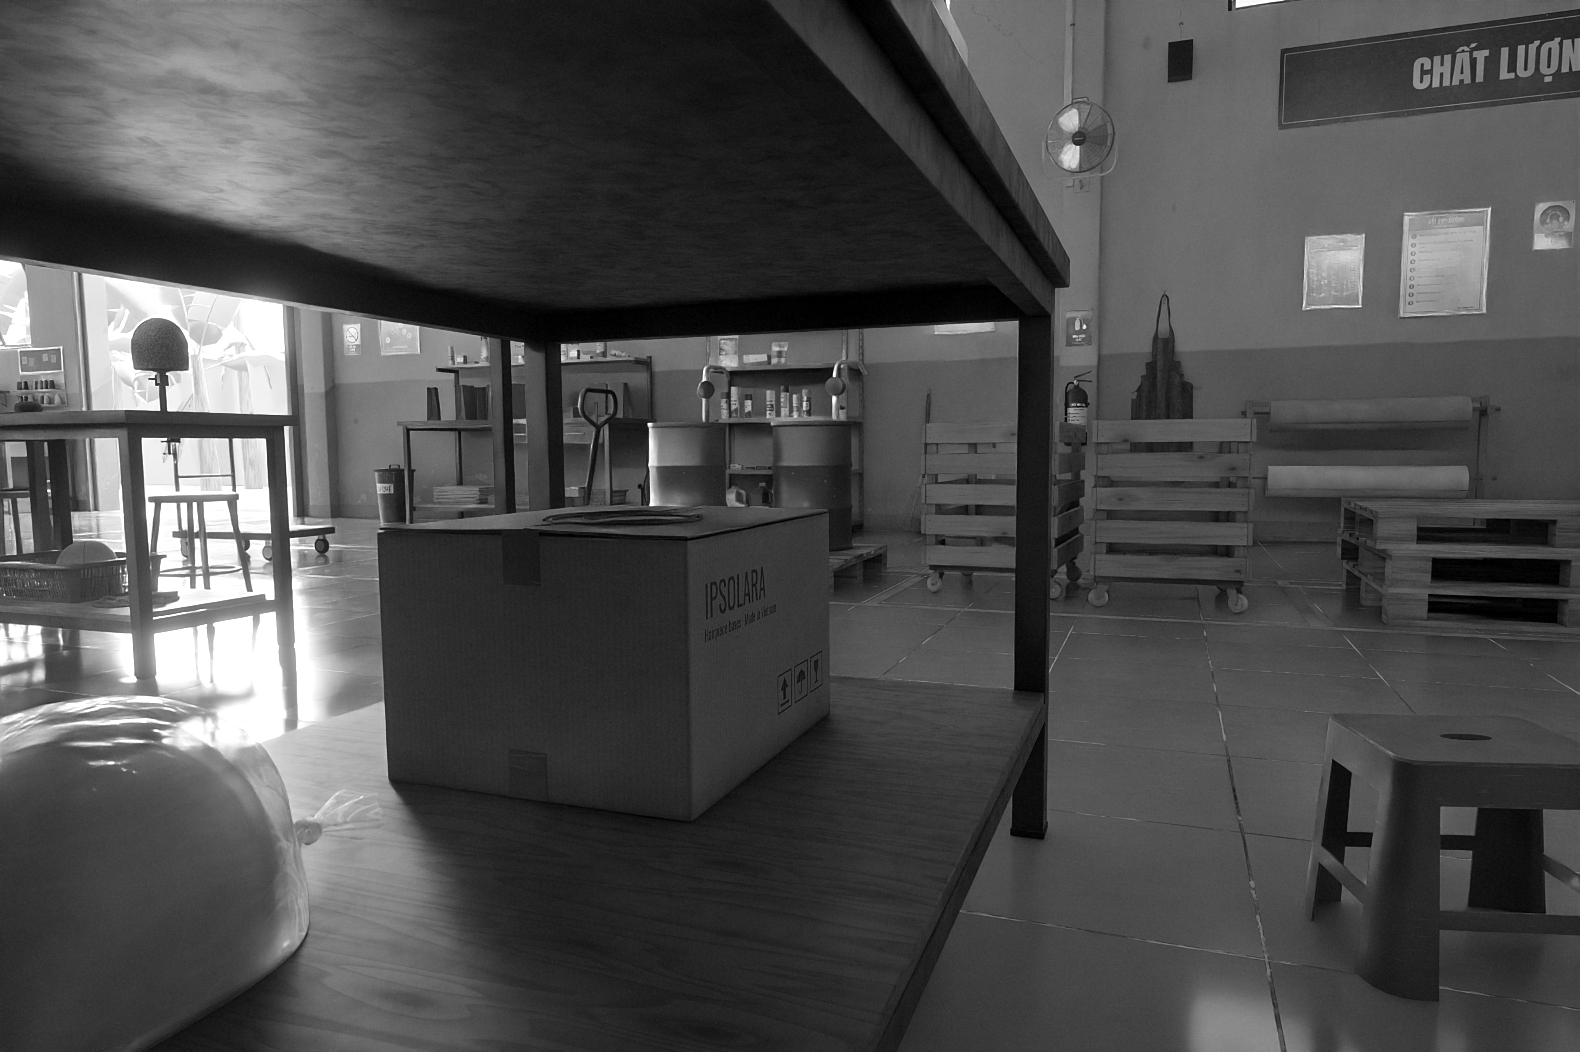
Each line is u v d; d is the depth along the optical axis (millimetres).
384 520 8595
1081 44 6565
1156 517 4368
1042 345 1515
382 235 1143
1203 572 3615
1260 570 4916
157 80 661
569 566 1050
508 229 1117
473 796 1108
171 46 606
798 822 1025
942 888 869
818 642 1386
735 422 7357
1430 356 6121
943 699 1518
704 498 4844
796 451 4660
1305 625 3421
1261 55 6305
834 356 7478
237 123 749
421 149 817
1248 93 6349
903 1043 1044
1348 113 6160
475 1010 686
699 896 857
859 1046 641
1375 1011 1096
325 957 759
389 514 8573
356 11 559
